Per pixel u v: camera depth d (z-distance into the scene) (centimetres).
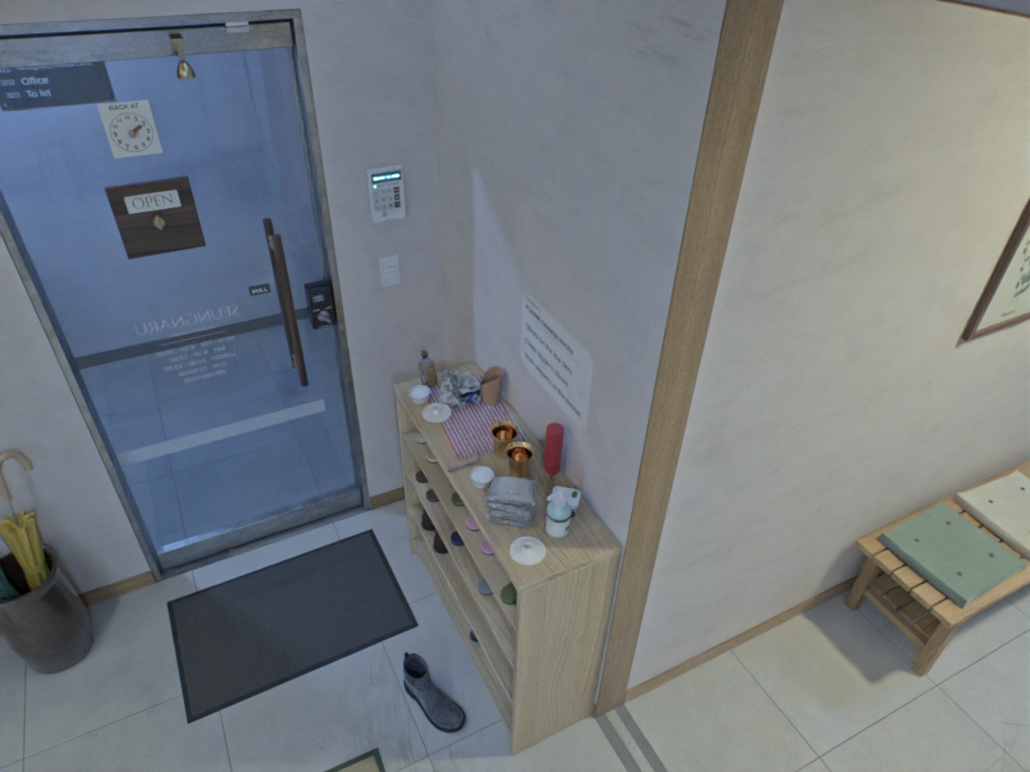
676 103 135.5
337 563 308.2
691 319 158.9
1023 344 248.1
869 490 258.2
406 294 276.8
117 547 280.9
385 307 275.8
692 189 137.5
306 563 307.8
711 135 132.2
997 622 294.8
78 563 276.8
